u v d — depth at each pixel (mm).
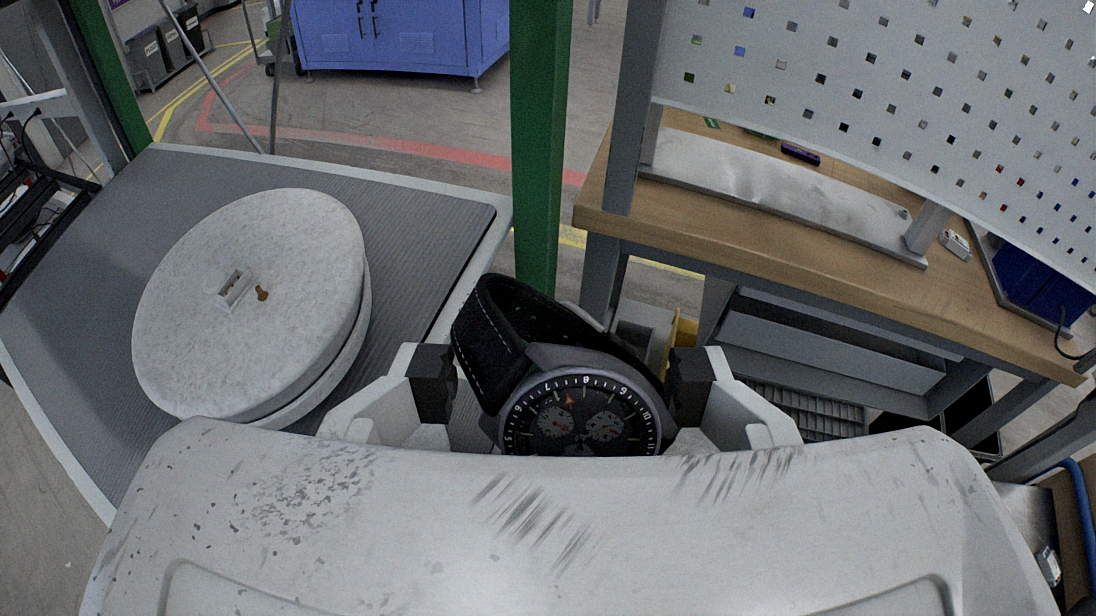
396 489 75
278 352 222
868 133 332
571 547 67
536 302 170
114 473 223
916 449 75
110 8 2226
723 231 472
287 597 54
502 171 1973
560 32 267
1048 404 1245
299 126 2262
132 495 62
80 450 225
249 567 57
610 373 106
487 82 2539
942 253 484
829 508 68
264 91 2631
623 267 1172
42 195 521
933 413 599
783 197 503
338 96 2476
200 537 59
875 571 54
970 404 905
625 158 422
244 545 60
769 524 67
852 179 566
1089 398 285
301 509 69
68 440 227
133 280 345
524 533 69
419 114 2292
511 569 63
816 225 483
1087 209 239
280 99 2516
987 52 215
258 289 237
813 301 514
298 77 2730
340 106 2388
